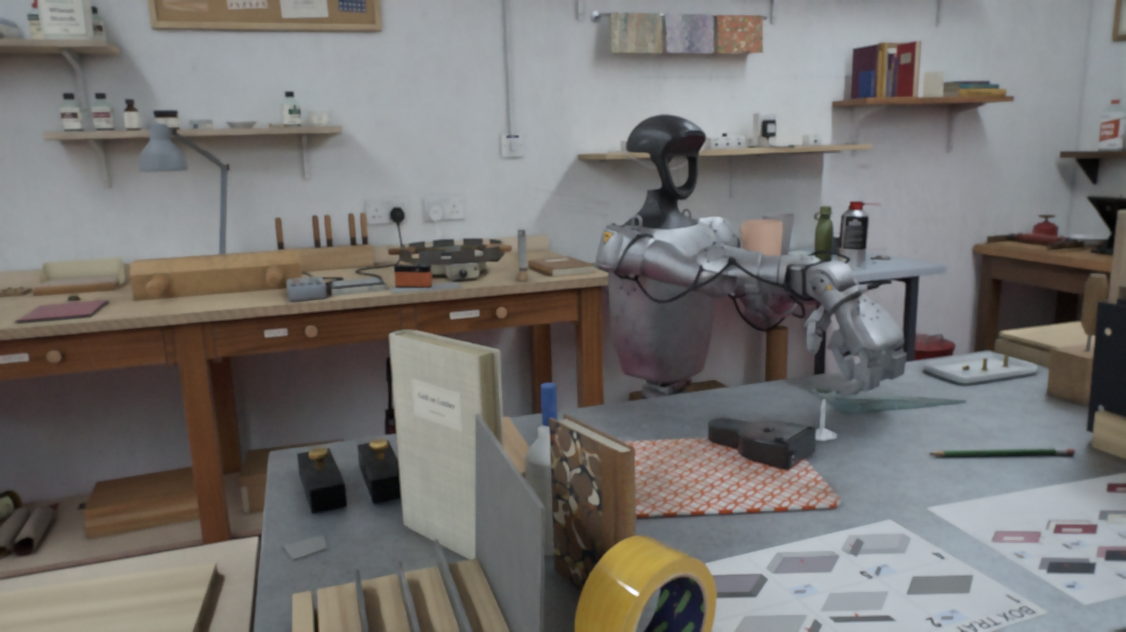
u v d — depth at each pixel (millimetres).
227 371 2641
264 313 2093
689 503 859
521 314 2356
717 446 1016
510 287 2294
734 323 3367
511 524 589
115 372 2641
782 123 3260
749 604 676
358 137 2746
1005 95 3342
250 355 2767
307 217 2742
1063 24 3624
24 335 1926
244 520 2349
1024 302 3867
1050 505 836
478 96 2849
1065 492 865
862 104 3141
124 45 2475
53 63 2424
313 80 2666
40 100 2432
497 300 2325
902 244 3569
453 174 2873
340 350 2863
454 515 770
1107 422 964
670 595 611
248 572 985
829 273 1131
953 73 3483
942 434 1044
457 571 688
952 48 3456
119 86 2491
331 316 2182
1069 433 1033
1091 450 976
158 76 2520
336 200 2762
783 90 3233
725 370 3397
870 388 1103
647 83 3043
